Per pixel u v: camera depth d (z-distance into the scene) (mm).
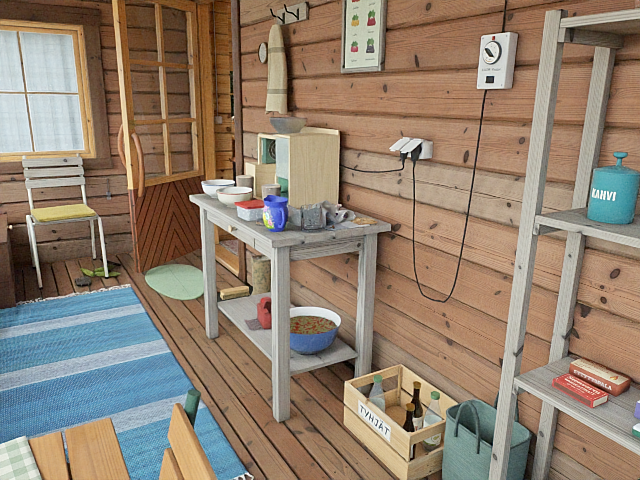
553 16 1158
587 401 1256
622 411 1238
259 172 2576
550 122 1213
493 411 1749
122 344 2731
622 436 1145
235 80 3366
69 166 3956
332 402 2251
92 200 4118
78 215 3569
